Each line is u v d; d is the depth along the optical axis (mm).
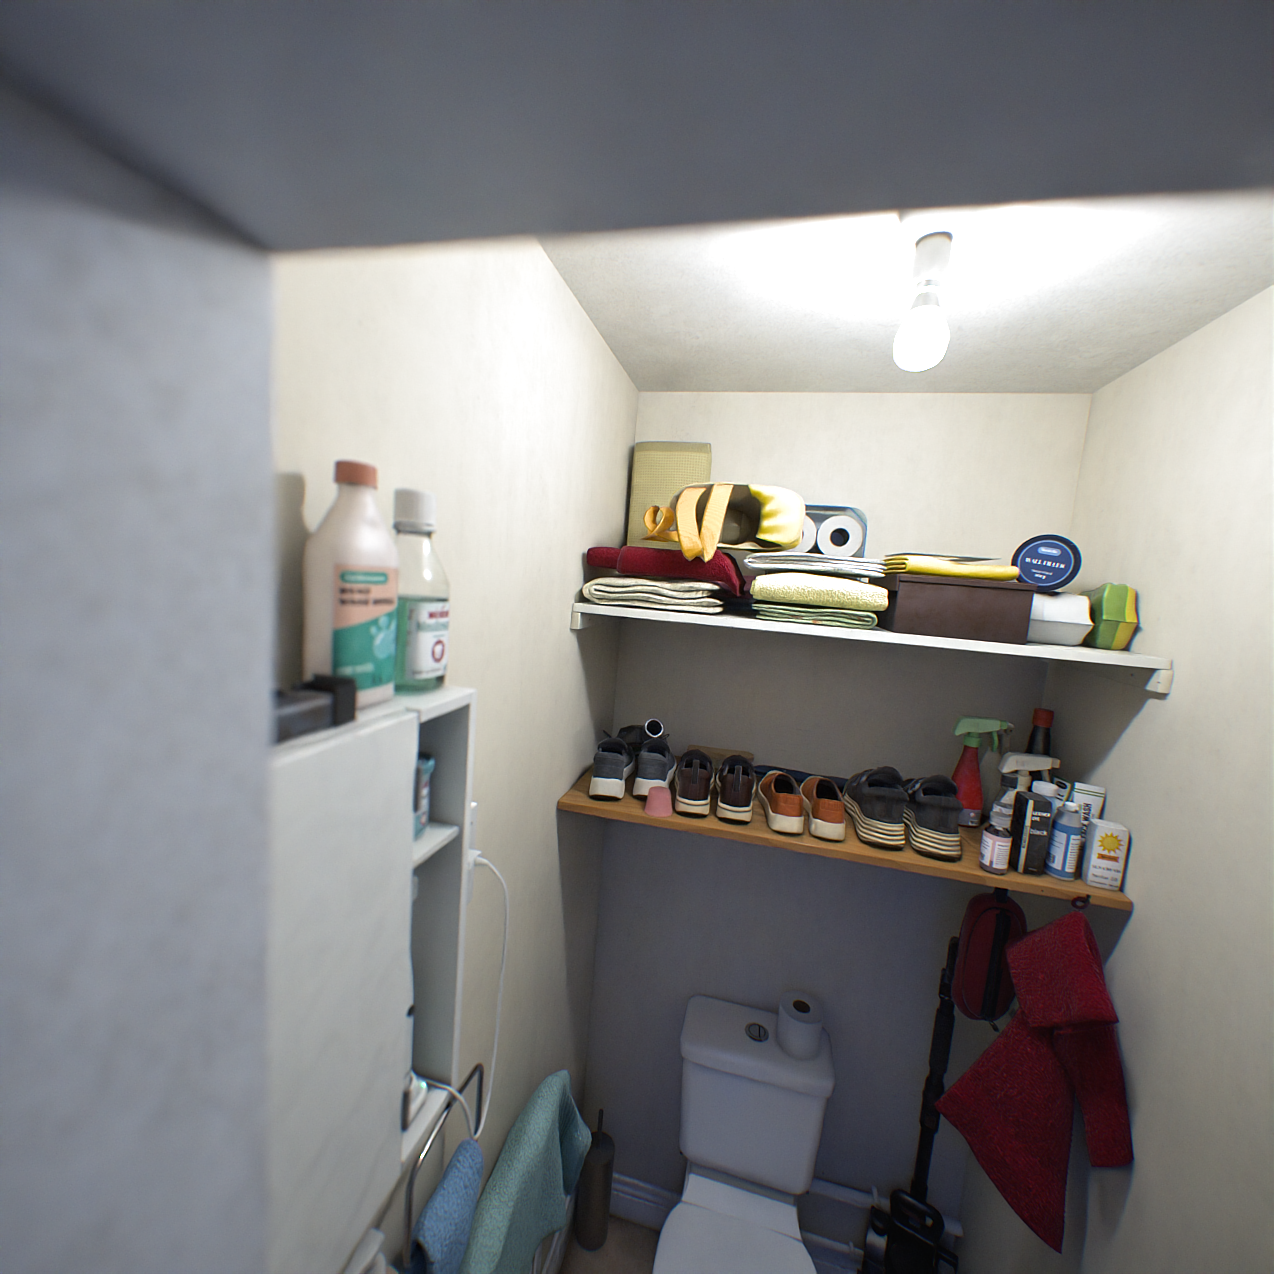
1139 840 921
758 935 1489
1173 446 939
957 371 1151
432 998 604
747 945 1499
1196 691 834
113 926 166
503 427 771
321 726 395
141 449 160
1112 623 981
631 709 1517
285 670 460
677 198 148
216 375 179
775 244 774
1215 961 752
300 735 380
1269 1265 638
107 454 152
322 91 122
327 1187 425
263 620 205
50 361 139
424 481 613
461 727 566
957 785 1166
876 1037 1440
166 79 123
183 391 170
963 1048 1392
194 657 182
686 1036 1385
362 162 144
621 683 1517
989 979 1065
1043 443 1239
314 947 386
